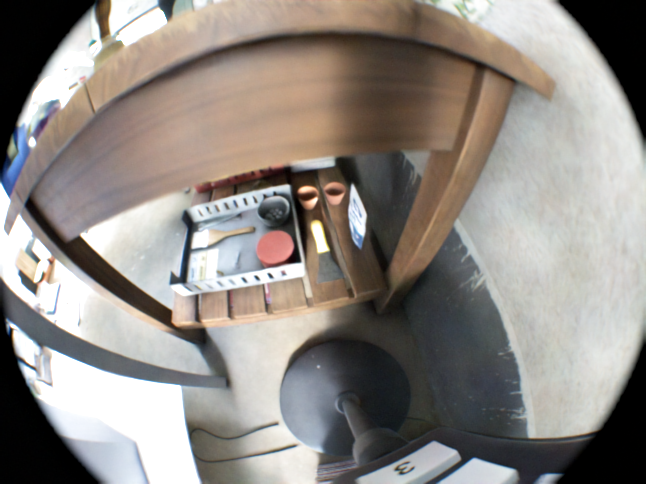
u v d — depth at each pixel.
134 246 0.895
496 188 0.259
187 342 0.634
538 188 0.177
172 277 0.487
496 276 0.288
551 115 0.116
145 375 0.236
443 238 0.362
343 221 0.662
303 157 0.200
